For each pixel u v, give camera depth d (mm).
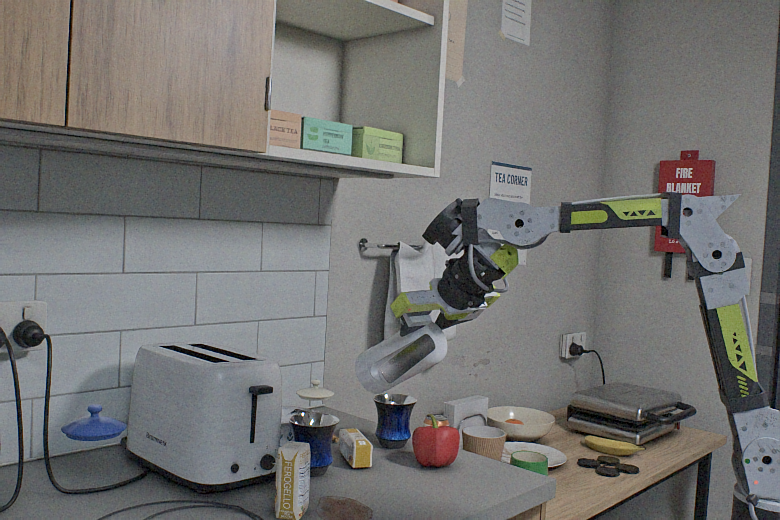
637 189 2491
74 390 1244
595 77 2485
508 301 2189
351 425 1518
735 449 939
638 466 1849
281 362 1572
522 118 2178
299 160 1214
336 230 1662
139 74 963
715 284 905
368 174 1395
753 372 893
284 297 1566
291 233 1568
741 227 2256
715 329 903
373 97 1562
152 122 981
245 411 1113
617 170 2541
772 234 2188
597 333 2588
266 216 1517
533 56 2200
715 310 903
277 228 1540
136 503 1047
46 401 1059
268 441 1149
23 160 1158
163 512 1019
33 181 1172
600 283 2582
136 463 1213
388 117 1532
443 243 997
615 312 2542
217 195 1427
